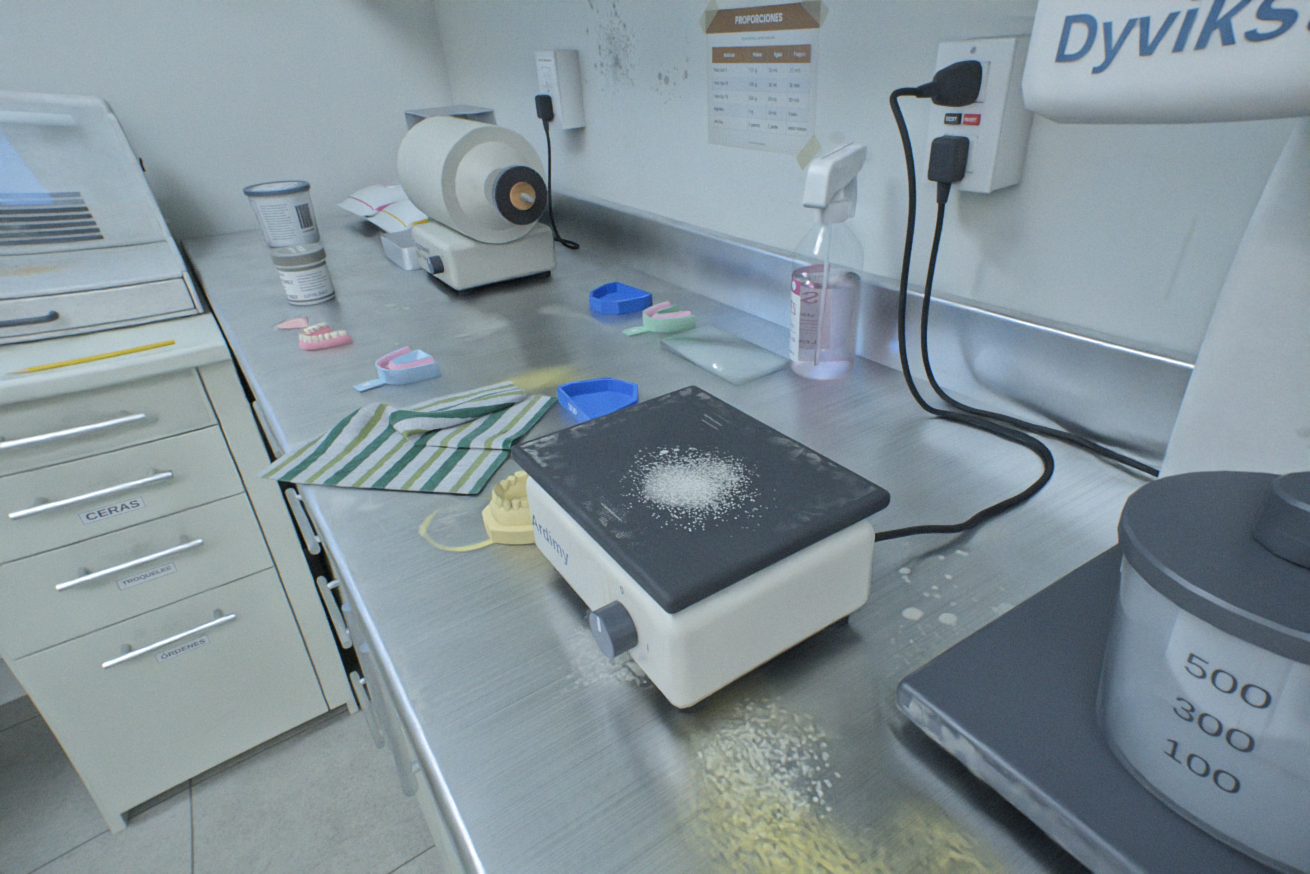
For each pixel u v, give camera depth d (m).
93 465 1.165
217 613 1.332
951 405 0.728
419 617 0.511
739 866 0.350
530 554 0.563
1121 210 0.612
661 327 0.949
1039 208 0.664
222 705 1.417
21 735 1.652
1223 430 0.394
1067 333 0.641
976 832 0.359
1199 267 0.582
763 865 0.350
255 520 1.319
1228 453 0.396
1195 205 0.573
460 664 0.470
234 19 1.497
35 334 1.181
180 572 1.287
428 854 1.319
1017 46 0.603
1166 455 0.422
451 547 0.578
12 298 1.166
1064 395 0.659
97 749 1.334
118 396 1.147
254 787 1.467
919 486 0.610
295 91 1.582
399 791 1.429
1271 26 0.219
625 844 0.362
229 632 1.371
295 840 1.367
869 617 0.483
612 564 0.427
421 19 1.657
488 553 0.568
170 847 1.390
